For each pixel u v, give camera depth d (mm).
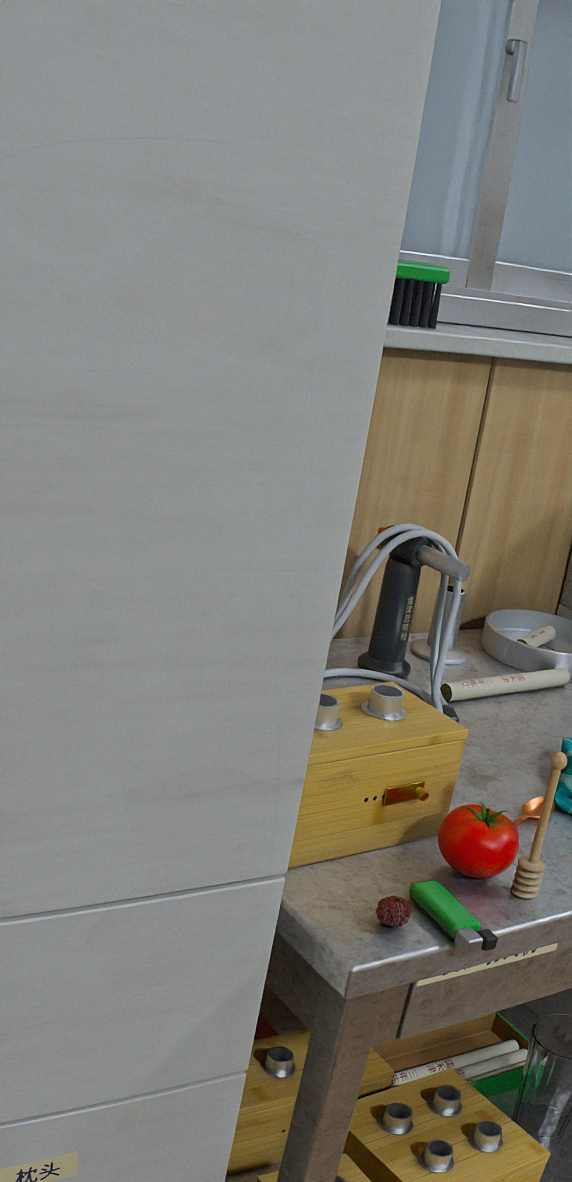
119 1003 805
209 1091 876
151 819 767
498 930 888
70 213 616
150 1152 870
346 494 758
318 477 744
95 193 618
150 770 754
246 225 666
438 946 860
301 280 694
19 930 746
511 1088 1367
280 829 822
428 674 1328
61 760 721
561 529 1517
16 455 646
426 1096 1210
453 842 934
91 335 644
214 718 765
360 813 949
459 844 931
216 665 753
